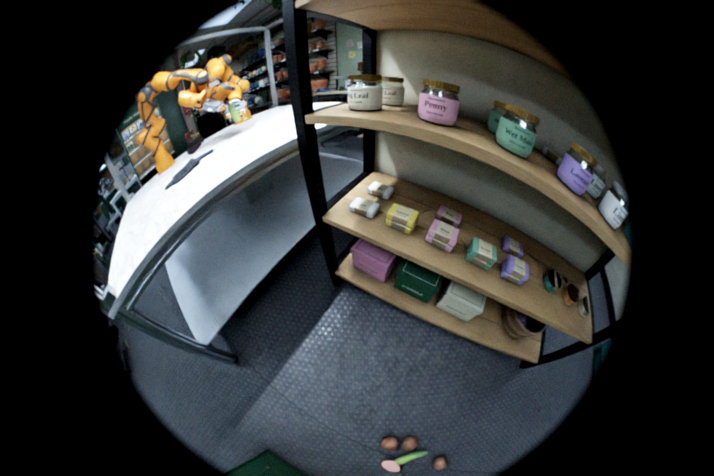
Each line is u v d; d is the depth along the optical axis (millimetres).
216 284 746
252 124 921
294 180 1312
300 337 830
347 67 1745
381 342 820
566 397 322
